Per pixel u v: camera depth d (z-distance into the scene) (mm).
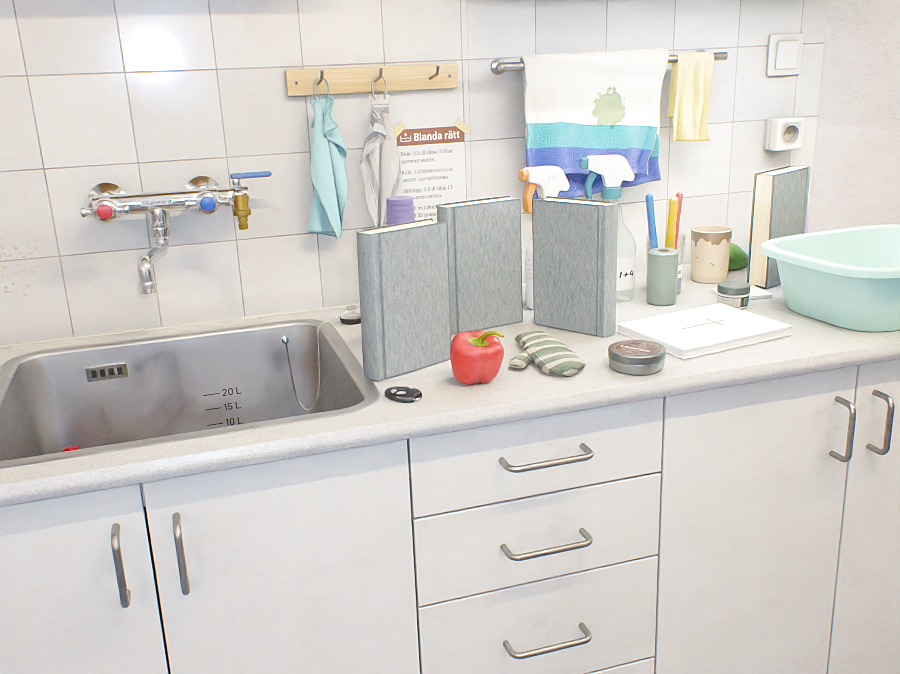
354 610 1277
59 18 1462
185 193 1522
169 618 1193
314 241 1691
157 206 1510
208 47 1541
